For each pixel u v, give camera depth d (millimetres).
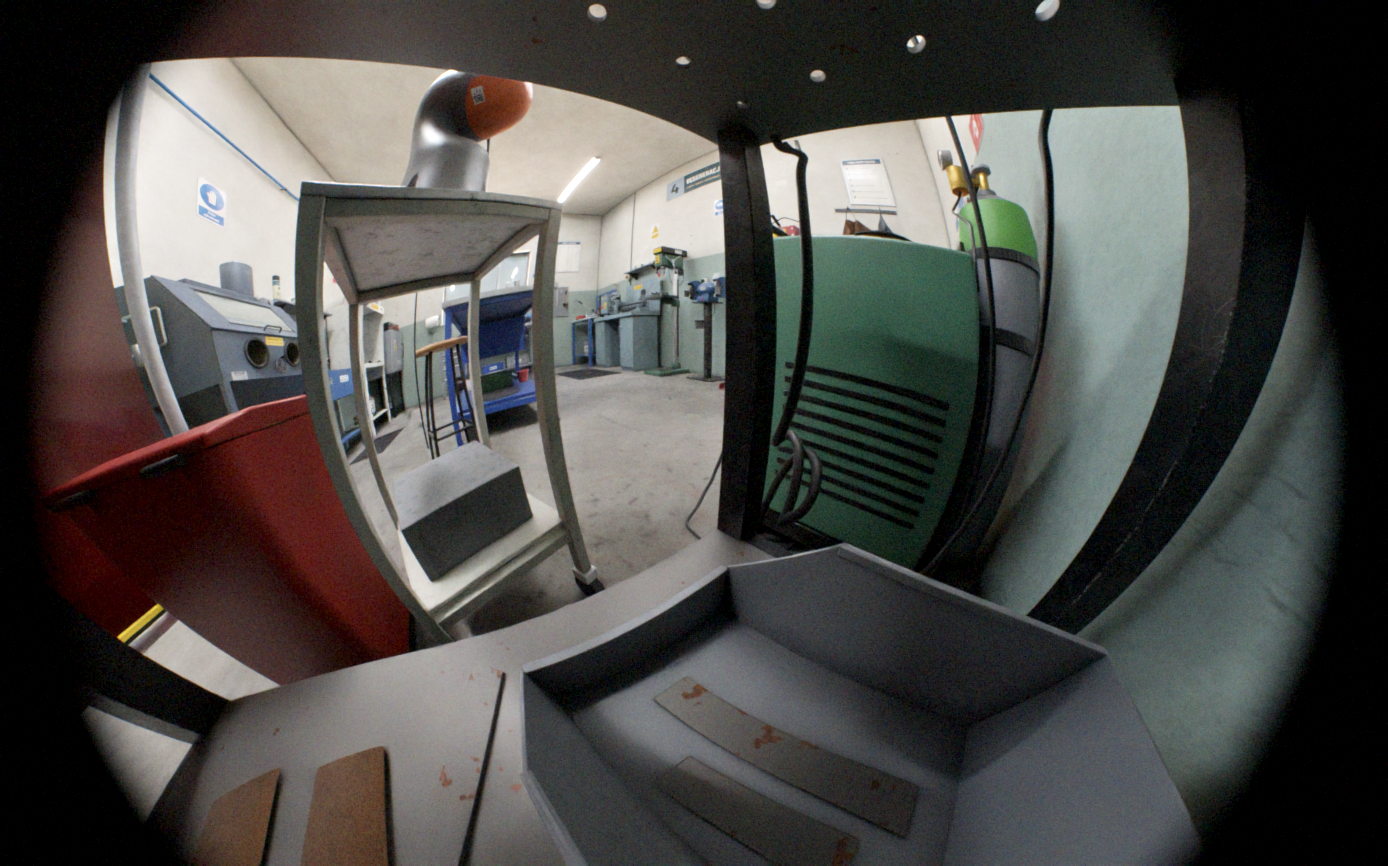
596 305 4988
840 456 499
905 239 304
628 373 3524
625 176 2687
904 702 89
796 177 215
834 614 158
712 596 238
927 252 227
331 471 75
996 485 259
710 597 236
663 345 3845
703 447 1304
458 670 119
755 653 204
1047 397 141
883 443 422
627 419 1701
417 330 2588
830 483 530
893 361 368
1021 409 107
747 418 320
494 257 345
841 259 372
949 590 84
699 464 1145
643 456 1214
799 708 130
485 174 174
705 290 2651
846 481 500
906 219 1051
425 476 331
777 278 493
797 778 58
